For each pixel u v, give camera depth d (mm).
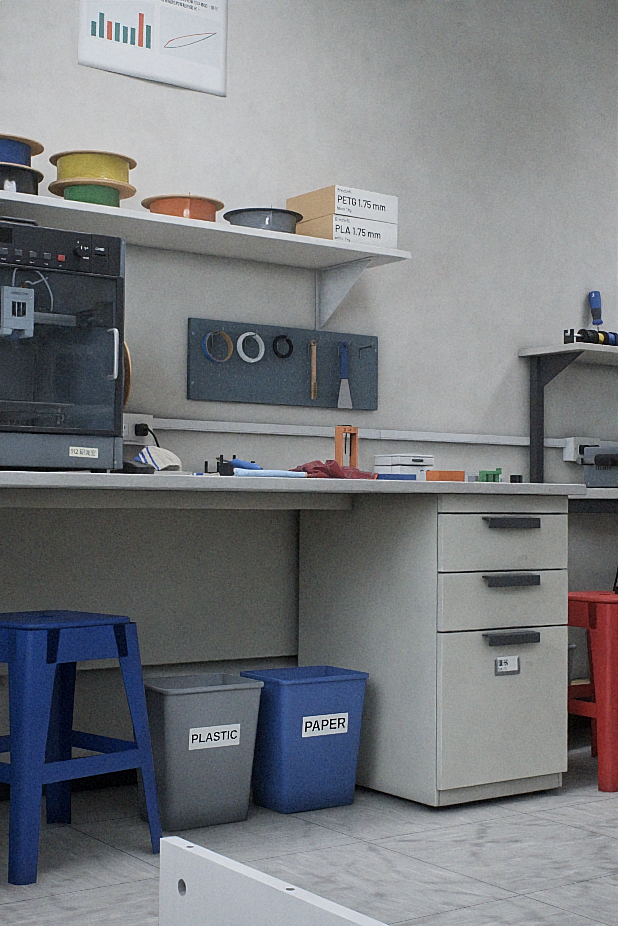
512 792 3113
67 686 2824
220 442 3427
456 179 3913
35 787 2431
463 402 3909
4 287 2565
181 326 3369
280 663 3518
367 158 3724
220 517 3352
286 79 3572
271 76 3544
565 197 4173
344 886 2402
